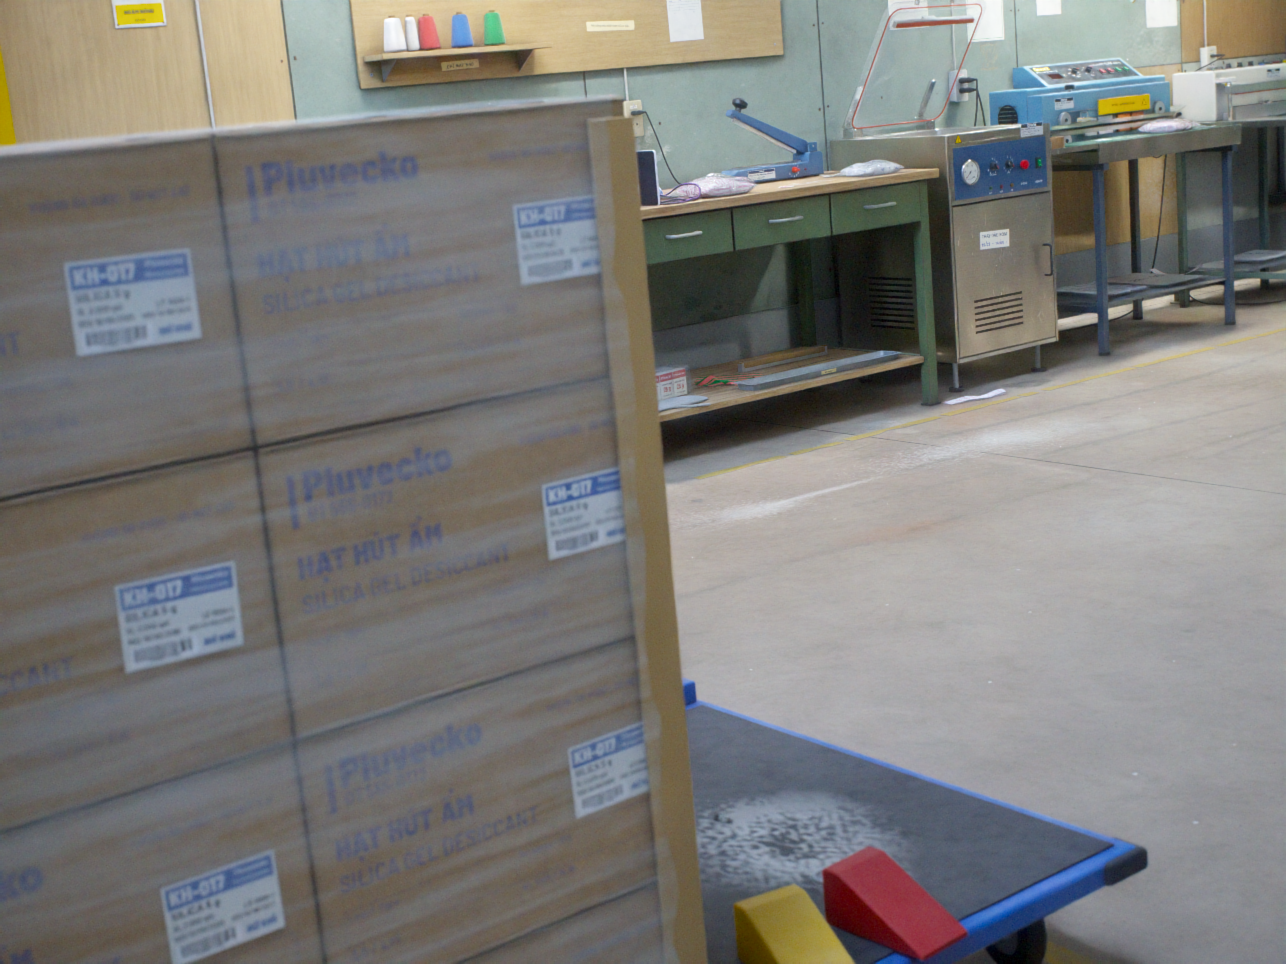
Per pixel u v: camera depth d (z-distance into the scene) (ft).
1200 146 23.208
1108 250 25.385
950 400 20.526
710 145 20.863
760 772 8.367
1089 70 23.682
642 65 20.091
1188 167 26.257
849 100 22.088
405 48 17.965
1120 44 25.026
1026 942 7.438
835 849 7.467
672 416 18.245
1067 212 24.764
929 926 6.596
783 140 20.164
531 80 19.290
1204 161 26.468
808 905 6.542
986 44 23.421
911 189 19.779
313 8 17.675
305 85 17.720
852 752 8.538
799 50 21.509
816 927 6.467
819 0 21.607
